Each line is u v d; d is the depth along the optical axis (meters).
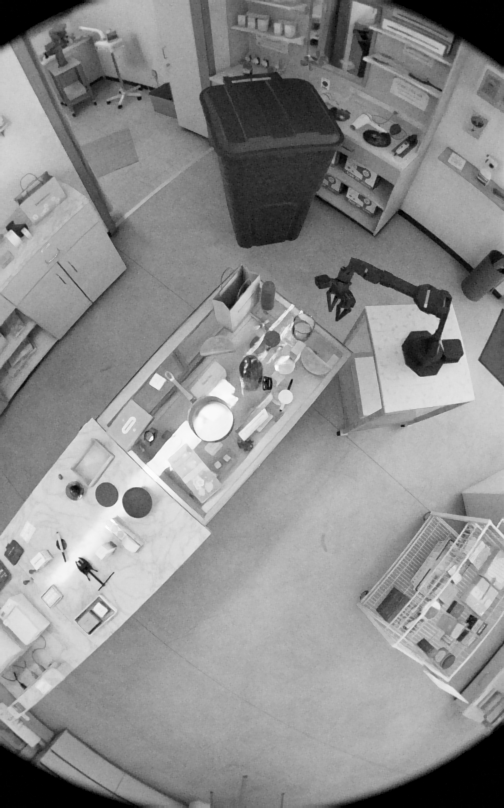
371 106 1.898
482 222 2.064
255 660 2.055
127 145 2.956
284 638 2.084
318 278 1.220
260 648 2.074
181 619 2.136
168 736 1.909
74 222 1.817
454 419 2.328
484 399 2.344
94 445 1.460
